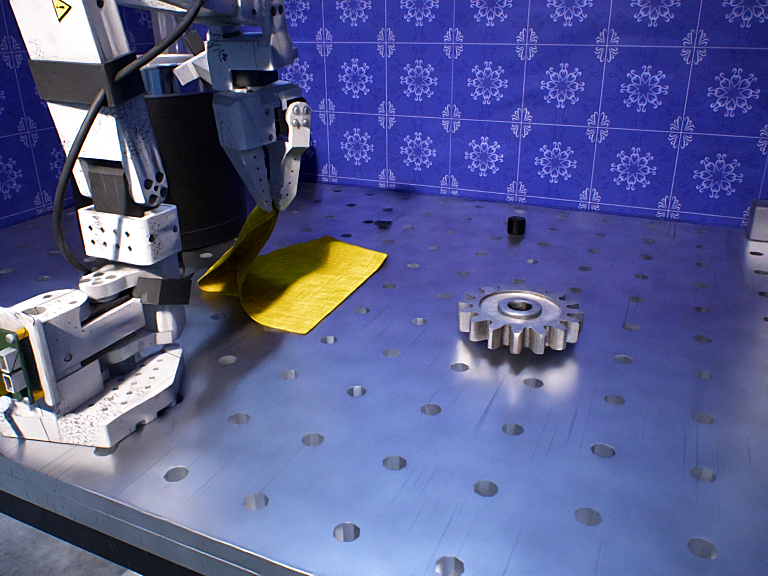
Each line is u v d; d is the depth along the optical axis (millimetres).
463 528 295
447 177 822
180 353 420
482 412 382
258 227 560
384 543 287
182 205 626
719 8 637
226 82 486
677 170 707
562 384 410
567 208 773
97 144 360
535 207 785
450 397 397
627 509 305
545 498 313
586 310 512
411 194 847
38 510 373
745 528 293
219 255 637
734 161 680
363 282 569
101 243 388
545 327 433
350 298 538
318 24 820
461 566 279
